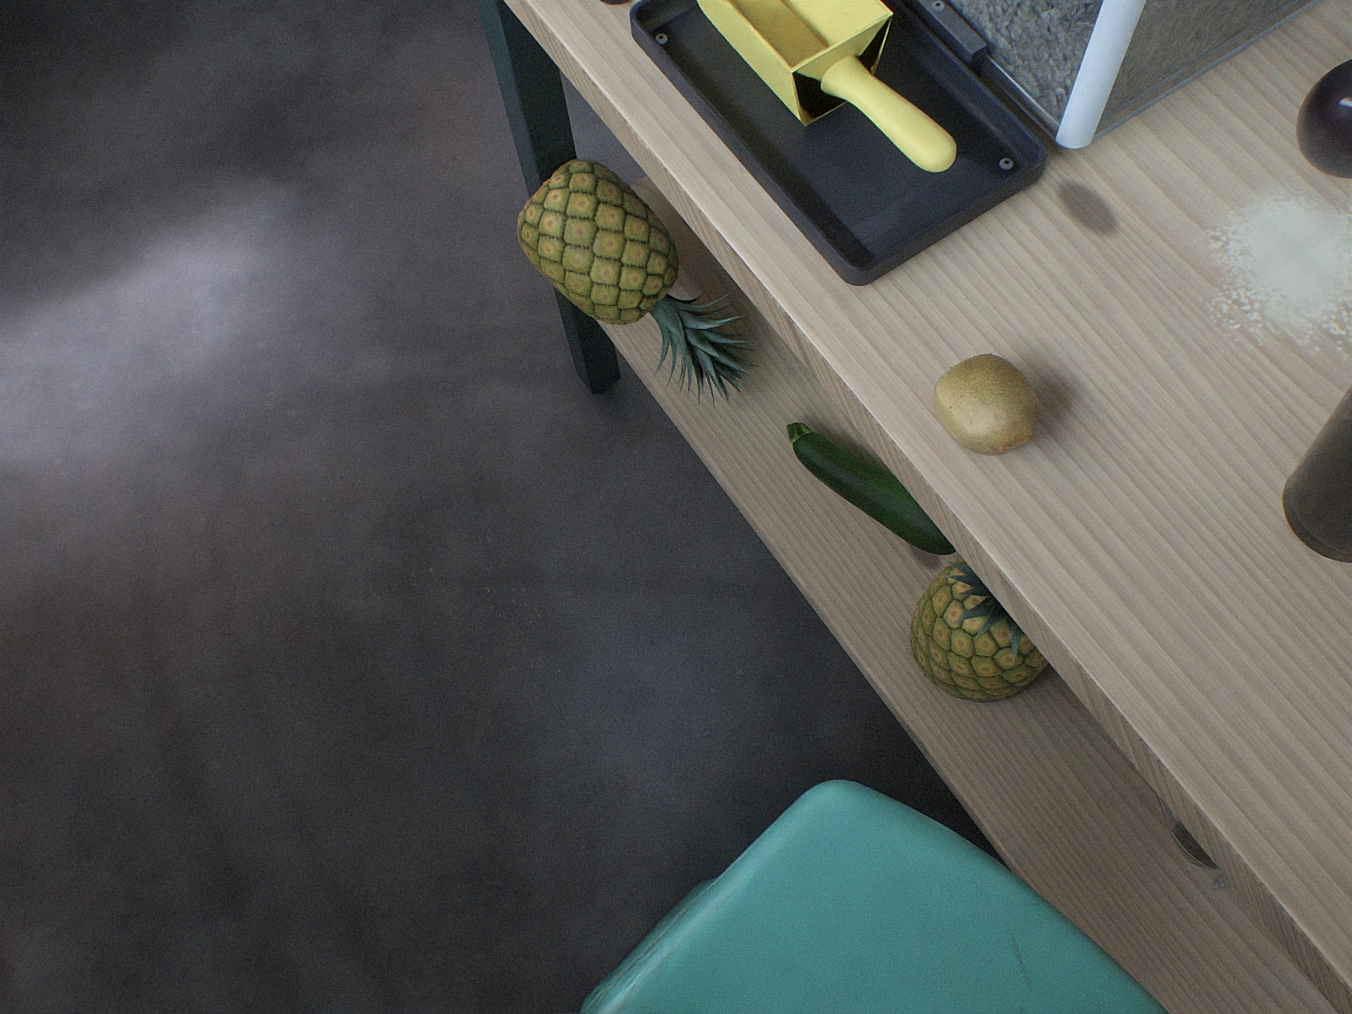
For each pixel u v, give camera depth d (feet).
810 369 2.350
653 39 2.477
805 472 4.008
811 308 2.297
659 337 4.238
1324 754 1.928
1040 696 3.679
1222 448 2.136
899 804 1.818
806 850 1.783
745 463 4.034
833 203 2.368
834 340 2.268
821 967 1.721
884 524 3.837
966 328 2.259
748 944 1.739
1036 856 3.506
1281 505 2.089
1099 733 3.626
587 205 3.702
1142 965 3.379
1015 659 3.044
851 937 1.734
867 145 2.415
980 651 3.273
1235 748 1.941
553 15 2.613
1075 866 3.488
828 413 4.084
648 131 2.479
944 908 1.740
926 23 2.455
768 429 4.076
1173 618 2.027
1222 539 2.073
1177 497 2.107
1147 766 1.994
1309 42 2.456
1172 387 2.187
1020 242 2.322
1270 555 2.057
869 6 2.345
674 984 1.725
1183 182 2.350
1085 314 2.254
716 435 4.080
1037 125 2.422
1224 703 1.969
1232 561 2.057
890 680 3.727
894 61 2.490
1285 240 2.284
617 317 3.877
